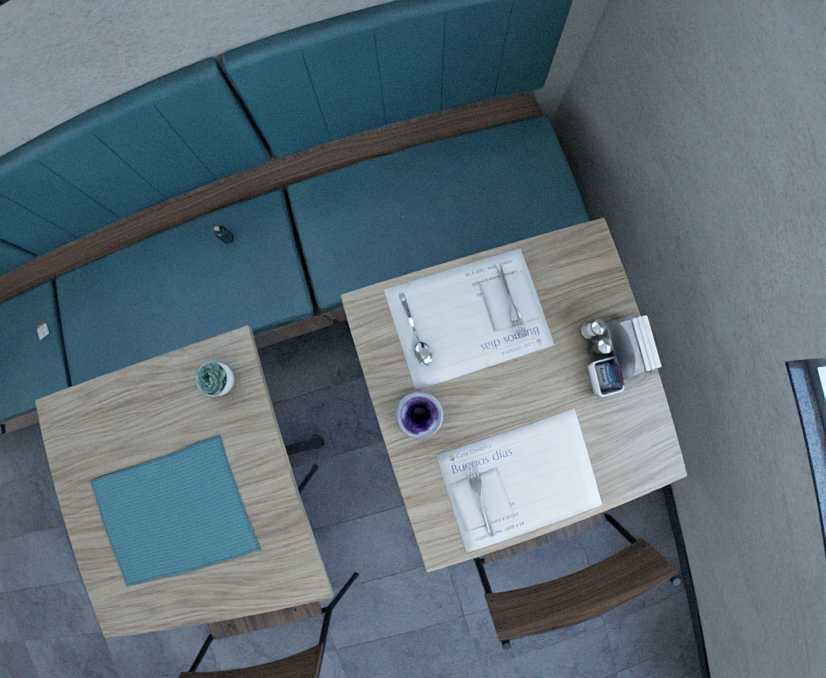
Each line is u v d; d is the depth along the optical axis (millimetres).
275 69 1040
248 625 1341
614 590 1044
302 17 963
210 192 1529
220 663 1739
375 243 1451
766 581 1189
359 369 1878
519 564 1789
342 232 1456
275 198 1470
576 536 1800
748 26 744
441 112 1537
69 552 1789
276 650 1749
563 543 1797
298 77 1095
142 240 1462
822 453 937
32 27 682
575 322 1138
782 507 1075
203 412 1118
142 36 838
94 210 1290
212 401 1121
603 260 1155
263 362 1882
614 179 1534
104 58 848
